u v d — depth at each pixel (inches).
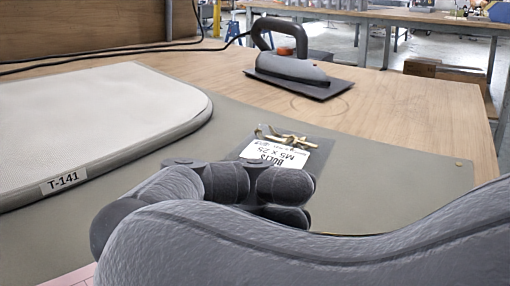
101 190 6.93
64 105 10.77
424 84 19.01
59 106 10.61
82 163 7.17
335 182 8.57
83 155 7.58
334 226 6.53
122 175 7.89
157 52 25.20
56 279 3.44
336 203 7.51
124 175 7.92
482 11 76.99
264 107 15.13
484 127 11.88
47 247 4.25
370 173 9.00
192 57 24.52
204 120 12.11
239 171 3.69
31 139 7.72
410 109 14.83
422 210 6.83
